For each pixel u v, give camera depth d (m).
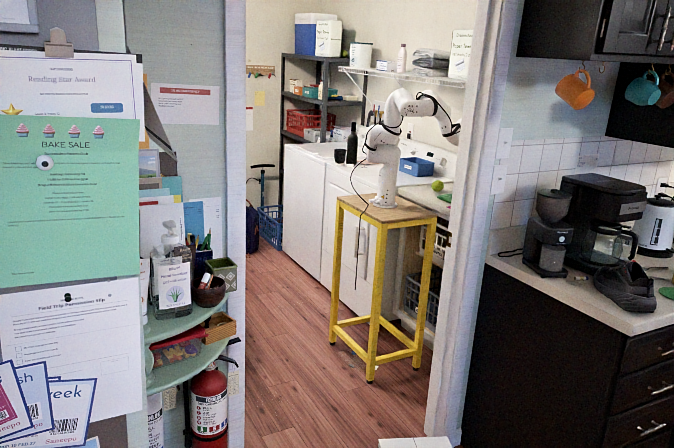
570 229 1.951
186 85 1.458
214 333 1.526
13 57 0.803
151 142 1.459
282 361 3.026
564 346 1.910
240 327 1.740
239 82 1.507
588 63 2.159
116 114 0.889
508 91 2.005
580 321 1.841
